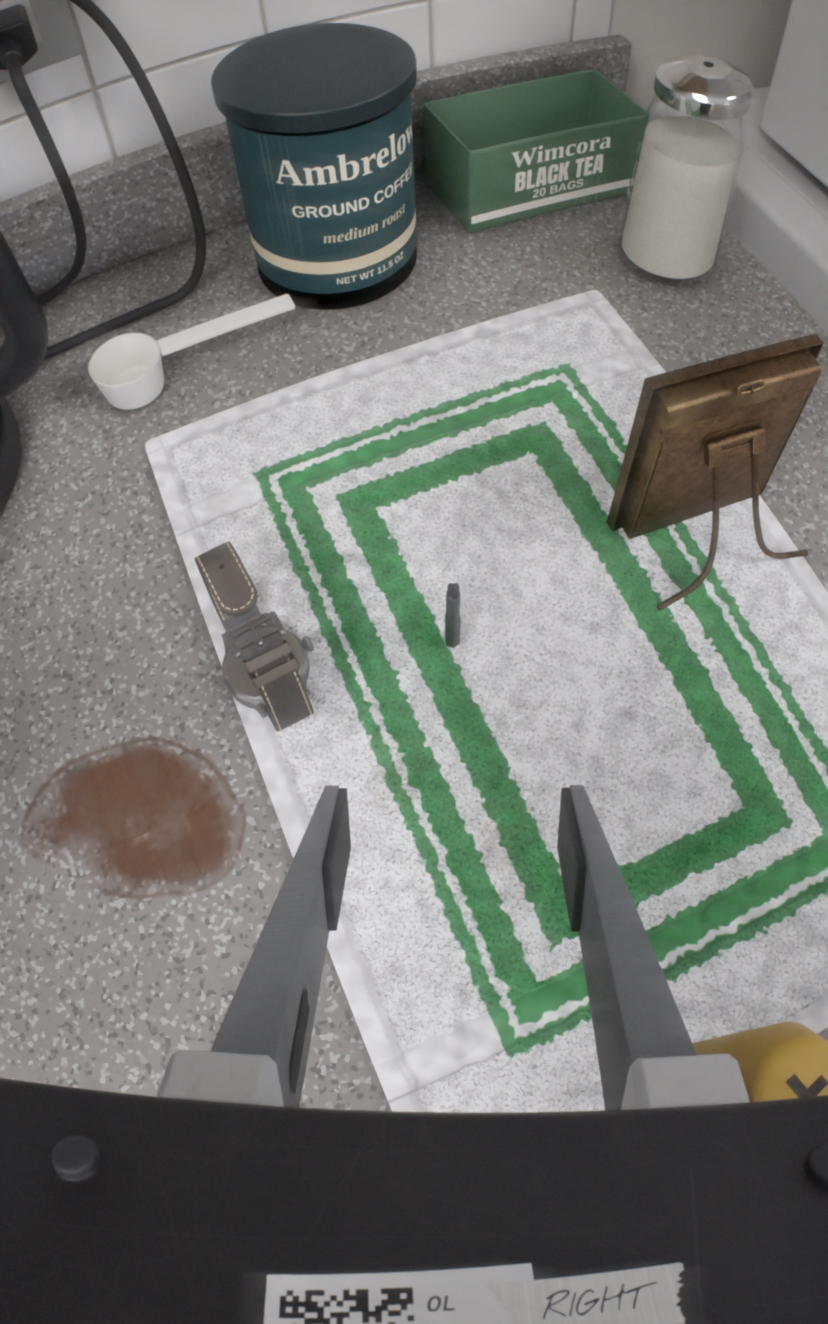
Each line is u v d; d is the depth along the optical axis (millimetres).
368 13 460
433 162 517
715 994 326
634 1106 116
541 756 371
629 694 380
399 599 405
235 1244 87
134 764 382
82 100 439
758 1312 75
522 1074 318
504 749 373
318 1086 324
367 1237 87
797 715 372
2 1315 76
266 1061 124
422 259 509
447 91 501
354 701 386
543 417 446
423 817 363
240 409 459
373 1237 87
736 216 545
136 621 413
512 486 429
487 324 477
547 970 334
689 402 328
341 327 487
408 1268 84
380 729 380
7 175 460
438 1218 90
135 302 508
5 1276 81
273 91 380
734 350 469
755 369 334
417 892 350
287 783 372
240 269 515
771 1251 81
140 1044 333
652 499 383
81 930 353
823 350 468
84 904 358
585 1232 87
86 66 423
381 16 463
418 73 492
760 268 499
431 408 452
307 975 161
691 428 342
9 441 445
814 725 370
